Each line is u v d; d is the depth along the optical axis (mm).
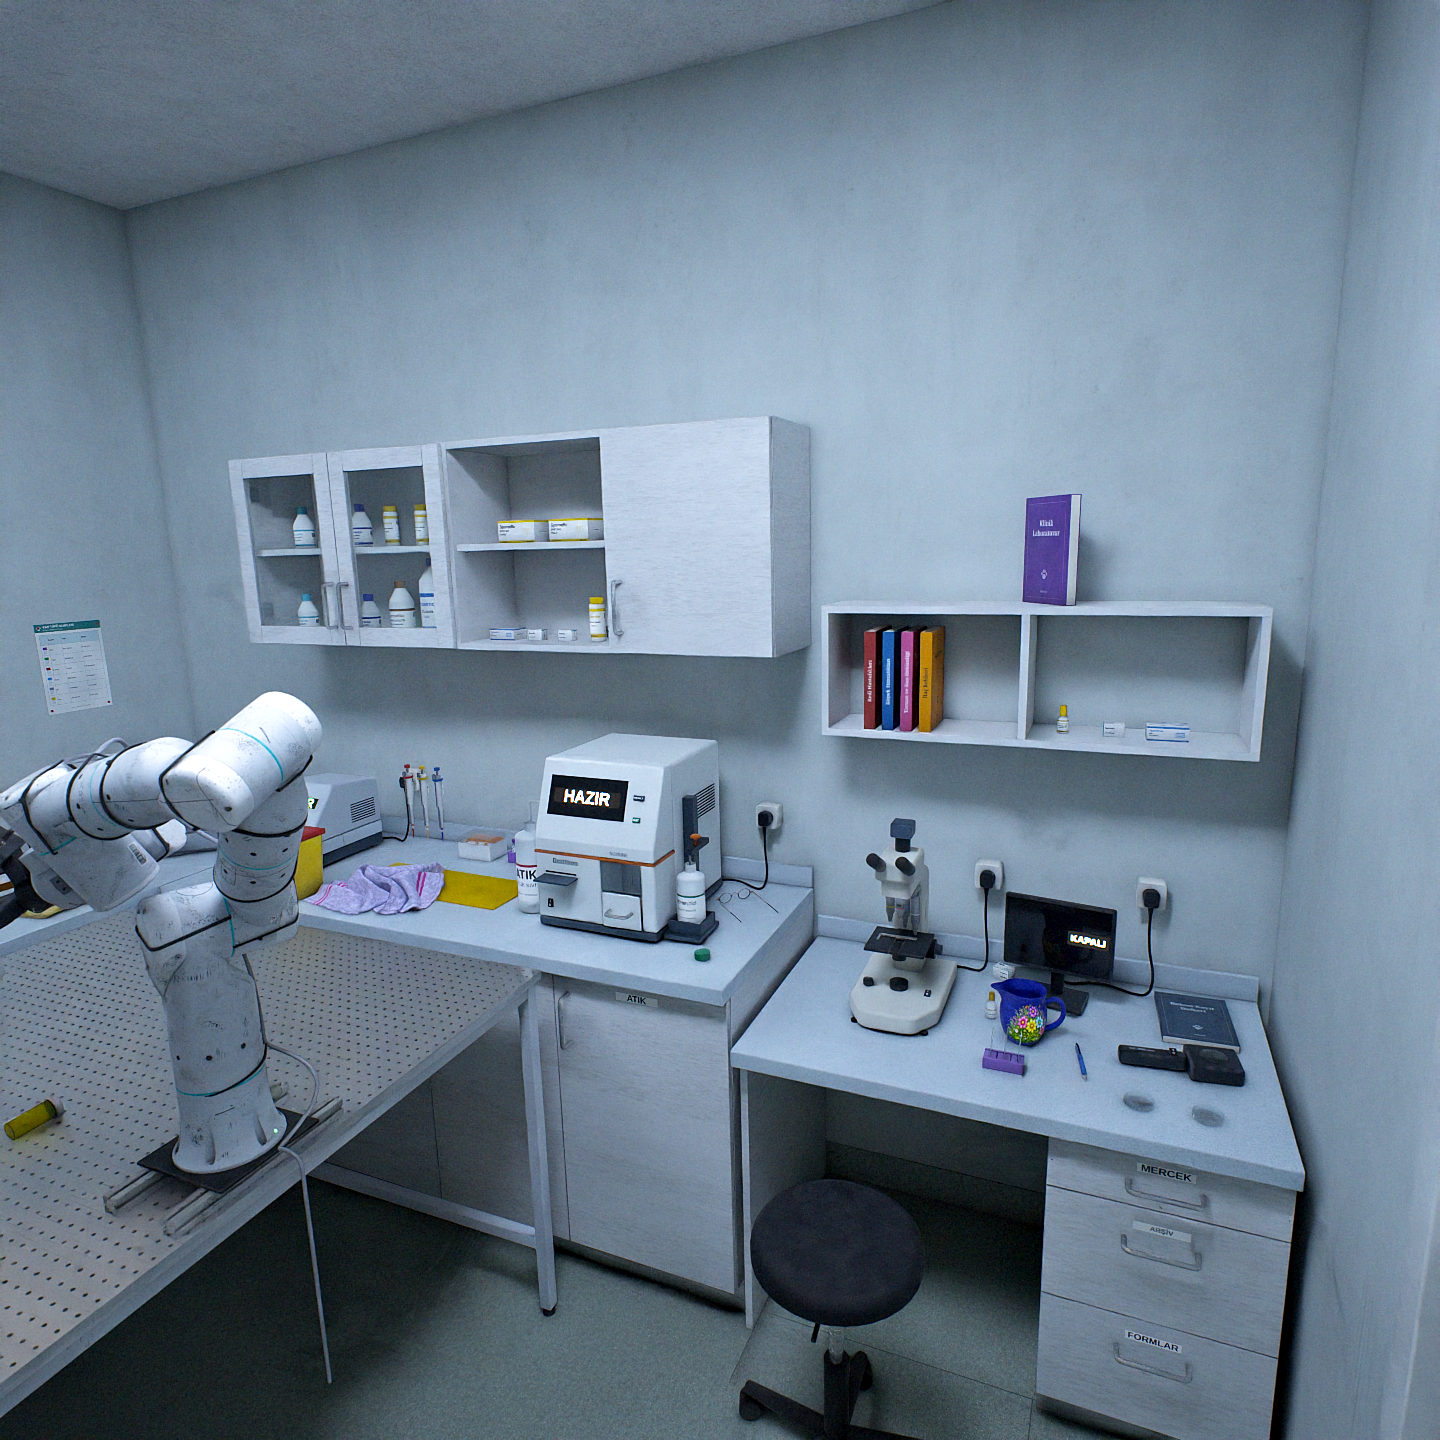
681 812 2282
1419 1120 1135
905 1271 1633
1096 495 2097
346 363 2870
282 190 2842
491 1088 2340
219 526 3224
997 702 2273
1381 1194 1263
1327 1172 1552
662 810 2184
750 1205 2113
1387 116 1571
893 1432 1918
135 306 3180
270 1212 2604
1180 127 1904
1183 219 1932
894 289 2186
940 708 2275
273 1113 1453
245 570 2798
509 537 2538
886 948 2089
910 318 2184
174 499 3288
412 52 2180
